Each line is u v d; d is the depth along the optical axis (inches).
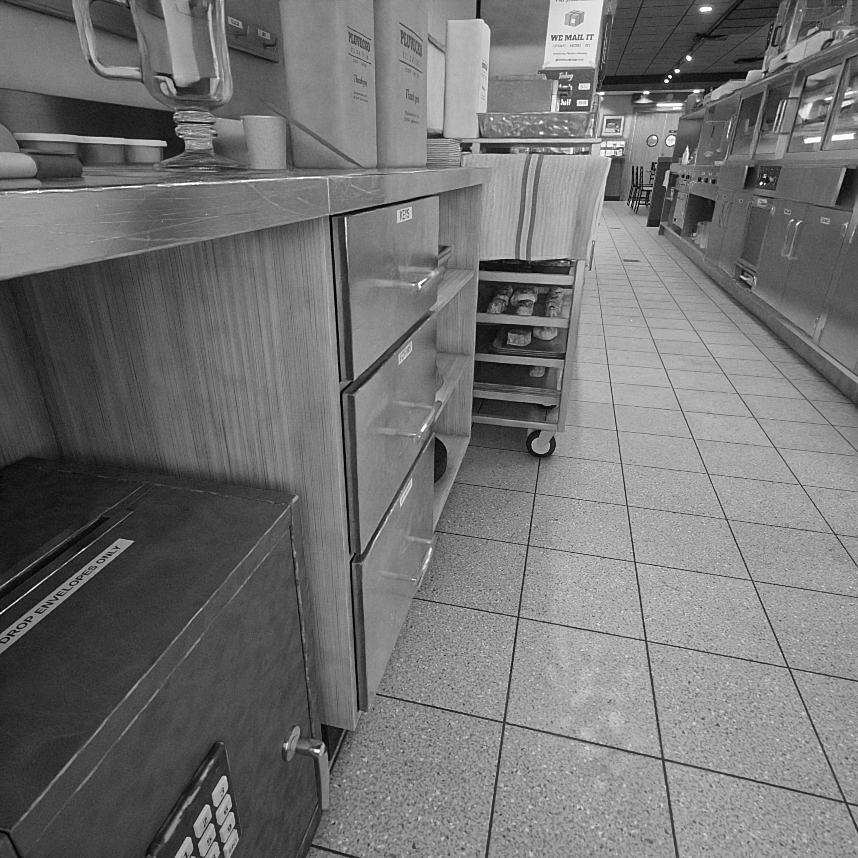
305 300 24.32
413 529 42.04
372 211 26.16
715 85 506.74
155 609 19.38
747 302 155.45
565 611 50.32
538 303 78.85
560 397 72.09
